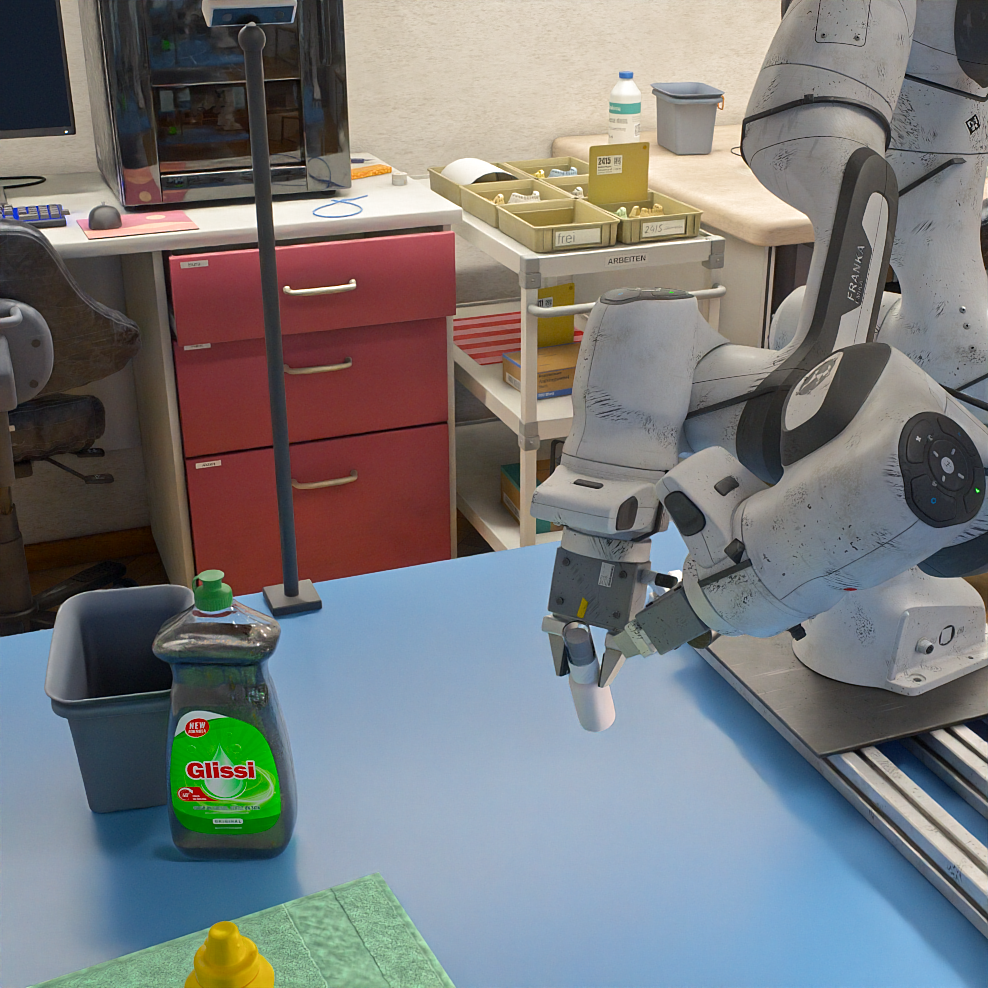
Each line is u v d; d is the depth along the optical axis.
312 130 2.743
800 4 1.079
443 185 3.025
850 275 1.006
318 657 1.561
